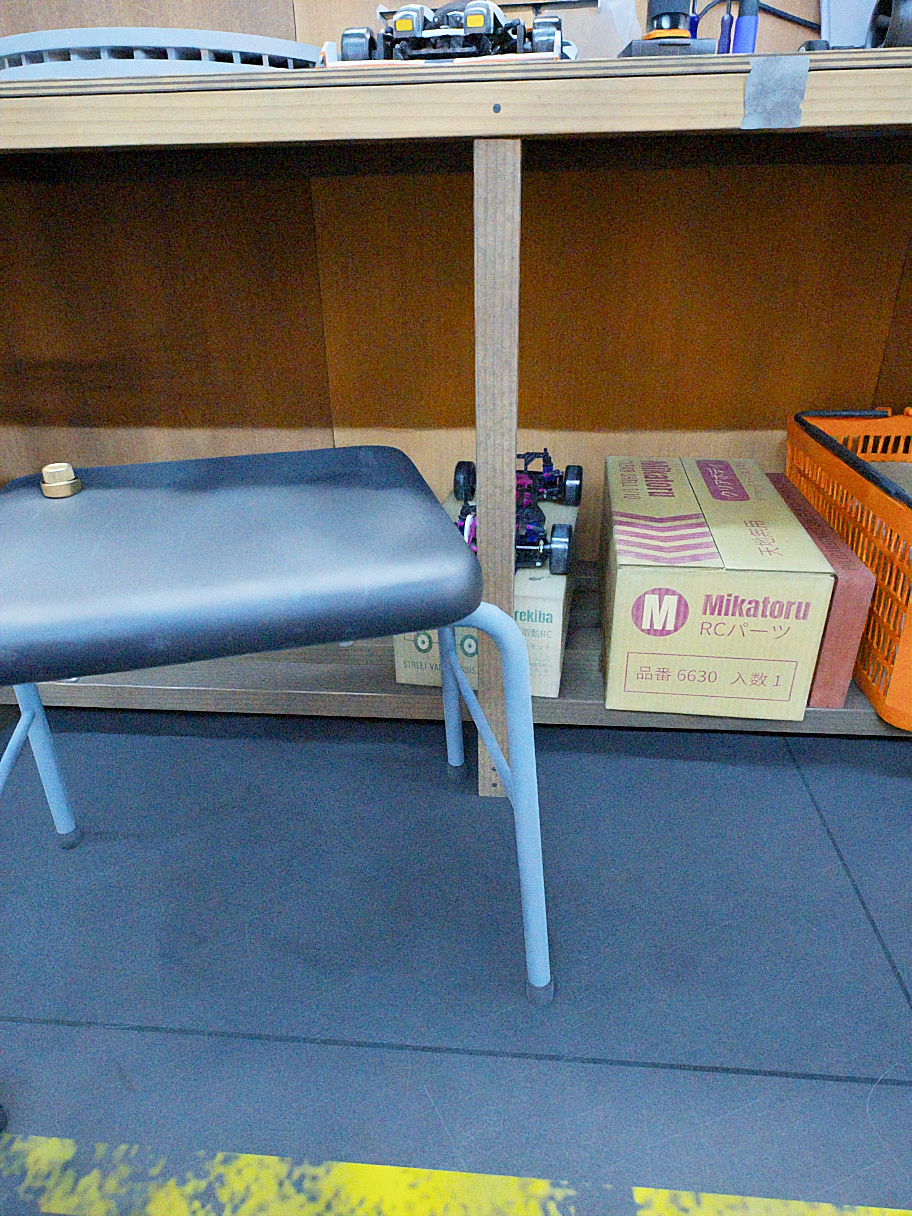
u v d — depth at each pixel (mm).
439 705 992
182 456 1434
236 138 647
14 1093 643
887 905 801
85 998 720
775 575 843
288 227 1239
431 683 1000
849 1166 583
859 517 955
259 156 1156
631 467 1188
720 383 1293
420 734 1079
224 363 1348
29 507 613
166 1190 576
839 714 948
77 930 790
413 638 974
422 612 492
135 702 1032
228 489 642
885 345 1244
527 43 703
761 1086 637
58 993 726
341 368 1335
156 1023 697
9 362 1380
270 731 1091
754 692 913
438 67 612
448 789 974
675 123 616
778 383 1285
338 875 850
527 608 923
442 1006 707
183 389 1376
